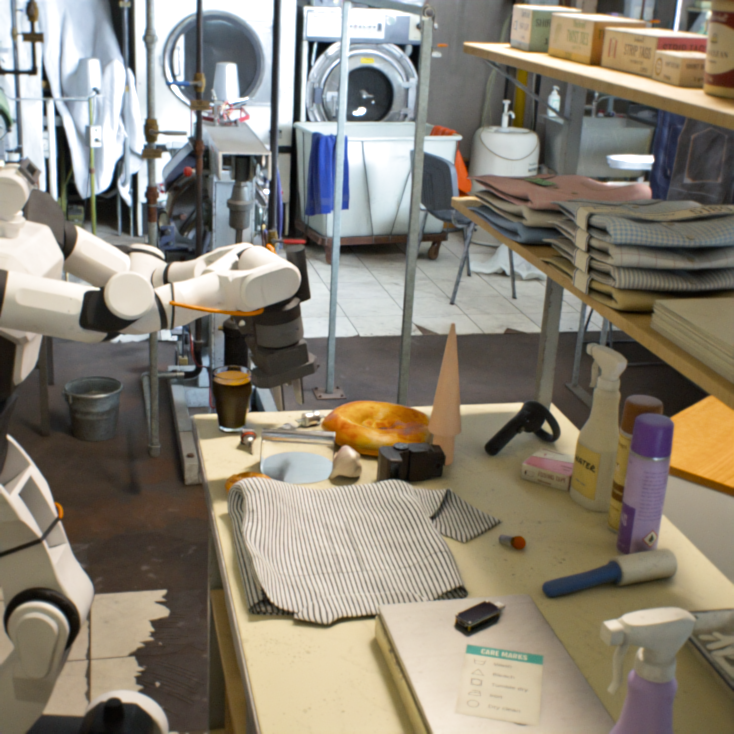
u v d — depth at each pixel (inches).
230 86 257.05
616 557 69.18
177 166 174.55
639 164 193.46
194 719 111.06
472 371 209.31
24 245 75.23
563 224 67.73
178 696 114.28
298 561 69.10
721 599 68.42
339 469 80.89
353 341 222.75
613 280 60.79
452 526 75.26
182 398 180.90
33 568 82.71
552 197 73.61
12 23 257.20
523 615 62.05
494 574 69.96
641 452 70.23
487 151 295.51
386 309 243.86
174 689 115.42
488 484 82.06
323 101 294.63
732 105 52.52
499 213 78.22
